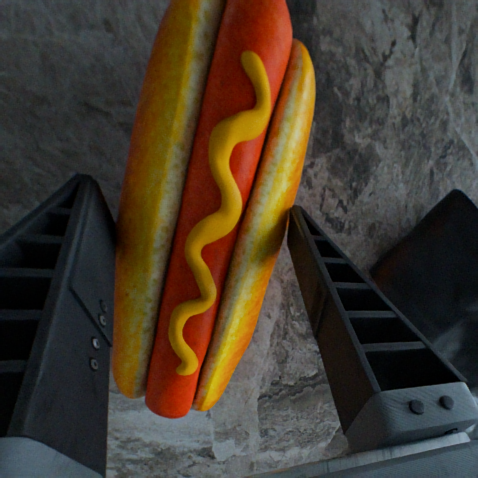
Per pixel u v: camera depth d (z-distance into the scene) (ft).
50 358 0.180
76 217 0.251
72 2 0.293
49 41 0.299
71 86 0.319
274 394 0.634
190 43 0.250
